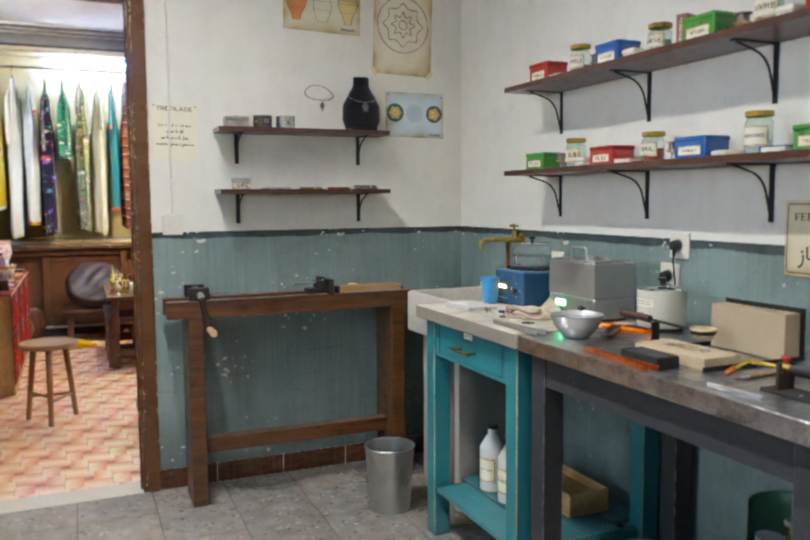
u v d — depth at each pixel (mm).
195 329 3105
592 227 2852
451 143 3767
